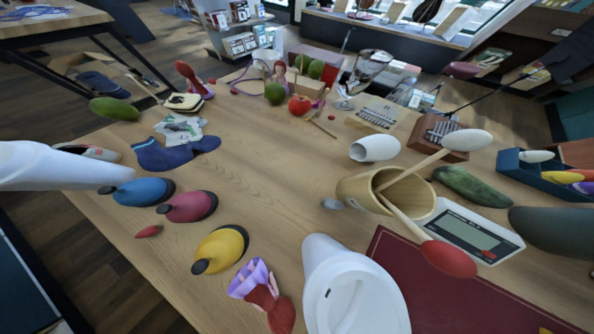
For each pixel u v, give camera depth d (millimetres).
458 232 214
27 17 731
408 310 190
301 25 2507
